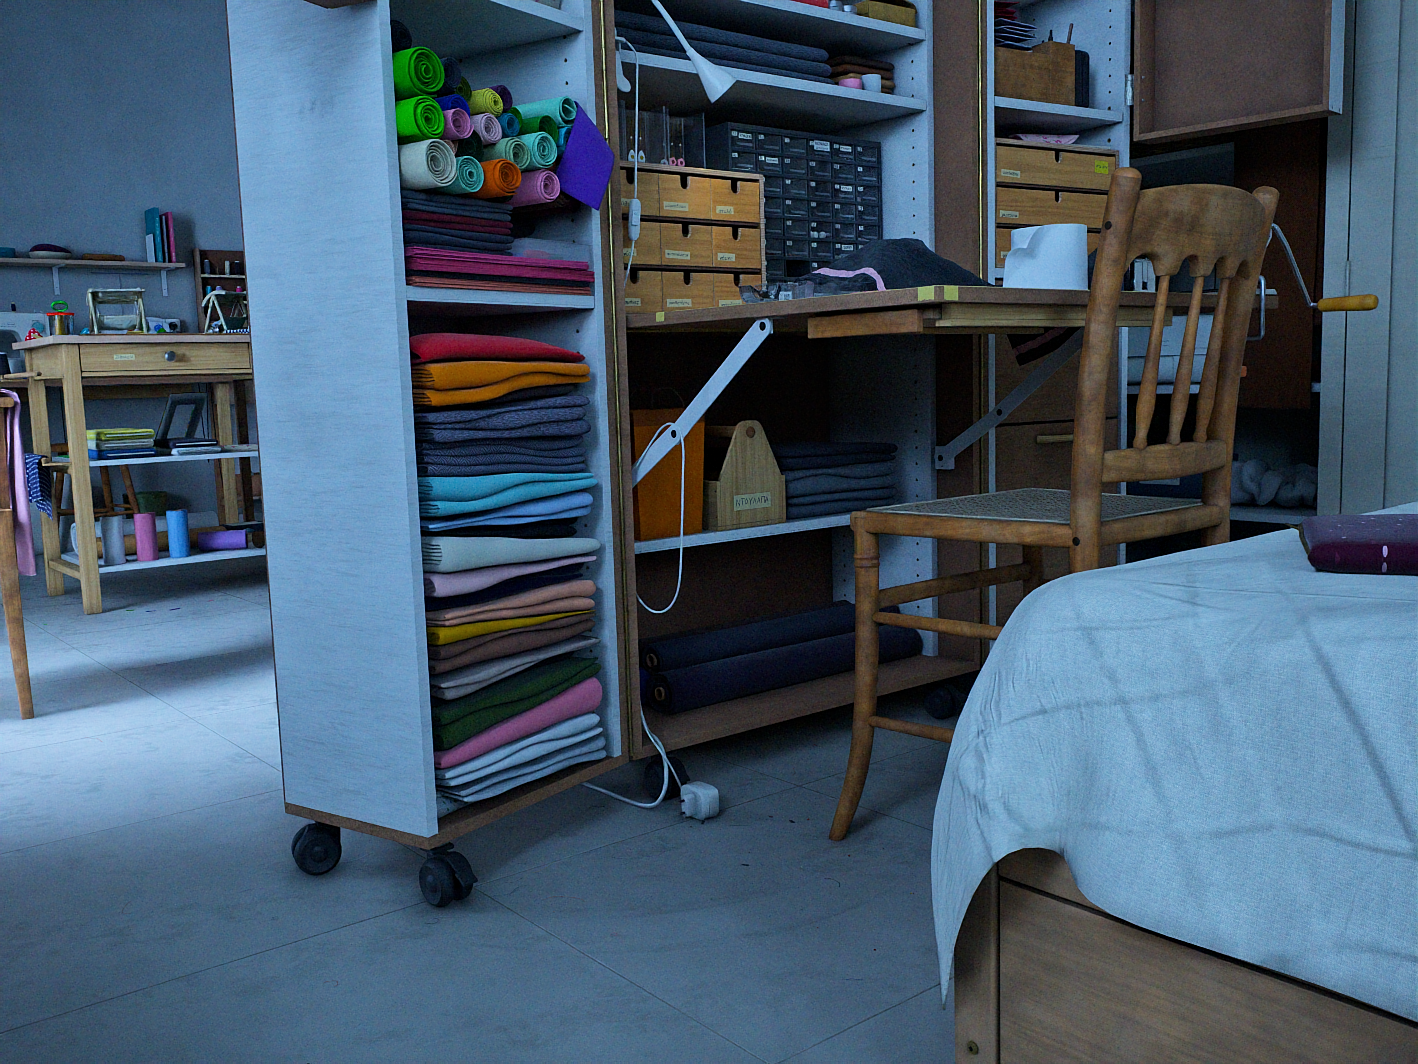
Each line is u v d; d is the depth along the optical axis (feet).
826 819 6.283
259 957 4.948
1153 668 3.075
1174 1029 3.079
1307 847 2.790
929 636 8.280
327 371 5.266
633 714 6.394
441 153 5.033
